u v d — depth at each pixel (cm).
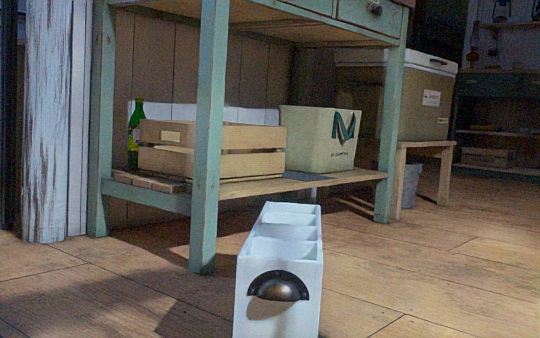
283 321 84.9
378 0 189.3
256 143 161.3
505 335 109.7
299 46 234.9
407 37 630.5
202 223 133.7
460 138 448.5
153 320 105.8
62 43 151.4
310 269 83.6
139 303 114.1
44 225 154.7
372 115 231.6
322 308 118.1
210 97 130.1
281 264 84.0
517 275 153.8
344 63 238.7
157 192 146.3
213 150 132.9
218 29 129.3
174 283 128.0
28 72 150.4
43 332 97.3
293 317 84.7
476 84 421.3
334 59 242.1
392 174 215.0
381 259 161.4
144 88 179.3
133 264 140.7
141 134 160.5
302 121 190.9
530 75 396.2
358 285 135.5
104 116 161.7
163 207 145.0
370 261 158.4
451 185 354.4
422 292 133.3
